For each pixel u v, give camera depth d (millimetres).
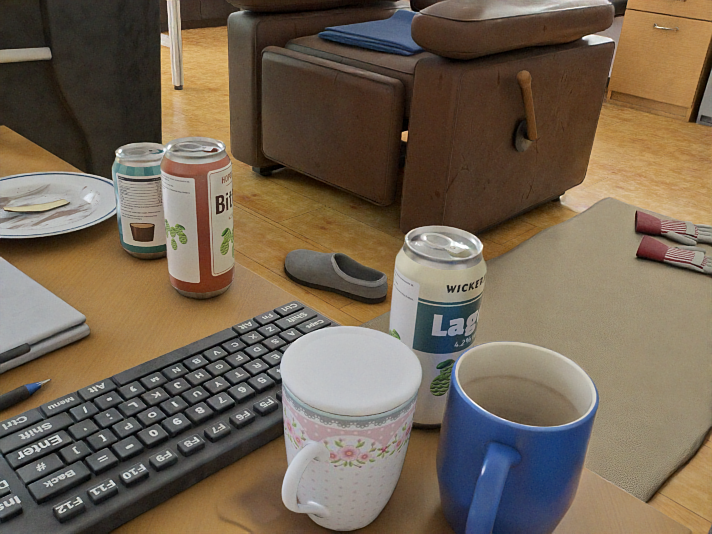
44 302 629
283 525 450
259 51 1964
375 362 422
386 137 1687
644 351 1456
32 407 536
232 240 684
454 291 474
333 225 1933
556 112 1866
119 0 1356
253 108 2039
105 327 637
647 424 1242
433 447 522
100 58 1373
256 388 541
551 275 1731
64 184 889
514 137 1755
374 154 1721
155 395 528
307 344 434
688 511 1077
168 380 553
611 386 1341
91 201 863
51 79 1385
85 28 1333
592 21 1796
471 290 479
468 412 399
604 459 1157
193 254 659
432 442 527
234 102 2090
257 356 580
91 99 1400
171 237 660
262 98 1979
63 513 421
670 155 2679
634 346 1471
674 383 1357
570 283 1702
